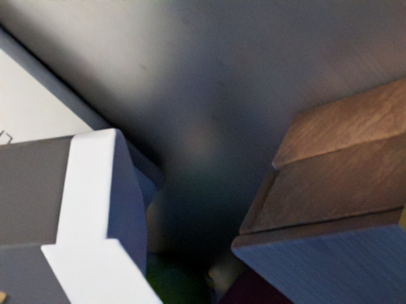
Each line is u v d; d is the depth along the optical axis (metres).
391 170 0.162
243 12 0.193
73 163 0.077
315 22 0.184
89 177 0.075
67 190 0.074
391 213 0.152
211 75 0.223
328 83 0.201
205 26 0.205
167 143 0.268
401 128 0.171
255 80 0.215
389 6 0.169
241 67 0.213
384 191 0.159
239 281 0.319
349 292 0.183
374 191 0.162
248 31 0.199
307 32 0.188
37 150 0.079
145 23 0.217
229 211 0.289
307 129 0.206
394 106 0.179
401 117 0.173
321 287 0.187
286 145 0.209
